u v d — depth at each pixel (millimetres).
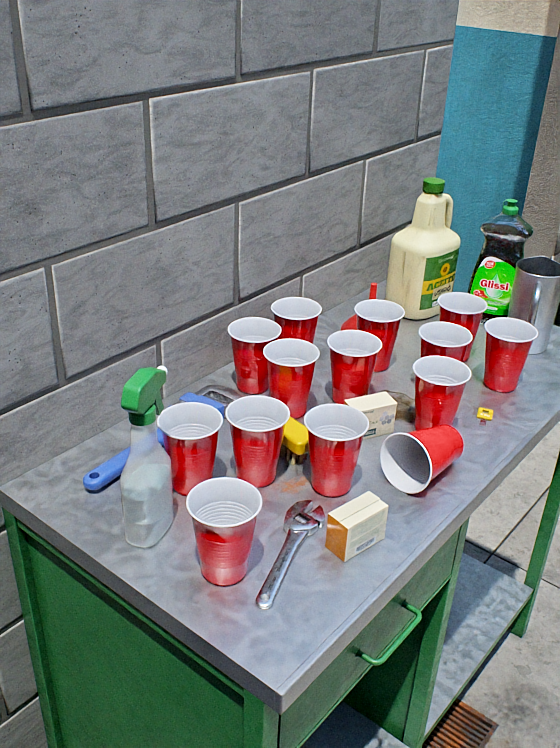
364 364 1328
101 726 1305
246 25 1233
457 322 1485
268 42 1286
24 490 1163
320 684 1023
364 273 1802
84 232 1128
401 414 1375
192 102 1200
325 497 1173
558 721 1854
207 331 1426
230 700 983
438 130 1835
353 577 1032
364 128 1592
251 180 1373
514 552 2352
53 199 1066
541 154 2725
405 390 1447
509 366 1413
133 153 1147
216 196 1317
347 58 1469
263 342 1349
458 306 1555
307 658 916
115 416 1315
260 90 1310
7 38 933
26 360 1125
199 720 1061
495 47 2884
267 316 1558
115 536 1084
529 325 1435
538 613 2146
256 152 1358
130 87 1099
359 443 1127
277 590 998
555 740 1810
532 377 1504
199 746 1092
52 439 1220
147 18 1080
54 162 1047
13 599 1276
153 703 1136
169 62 1138
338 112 1503
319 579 1027
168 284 1302
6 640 1296
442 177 3224
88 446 1263
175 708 1095
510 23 2817
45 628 1299
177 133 1199
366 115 1581
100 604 1123
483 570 2030
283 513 1138
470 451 1287
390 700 1592
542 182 2761
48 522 1104
